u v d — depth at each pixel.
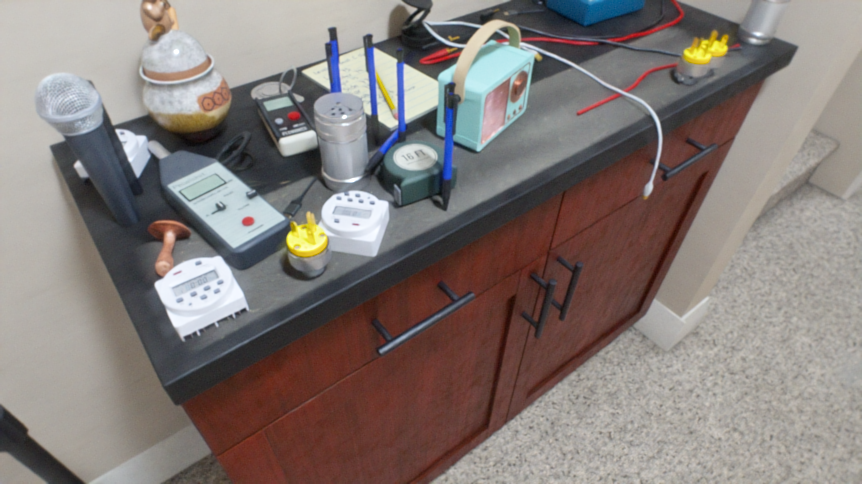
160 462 1.161
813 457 1.268
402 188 0.563
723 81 0.791
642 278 1.228
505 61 0.642
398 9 0.875
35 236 0.730
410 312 0.652
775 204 1.880
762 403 1.364
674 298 1.381
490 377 0.988
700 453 1.271
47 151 0.677
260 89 0.752
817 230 1.816
